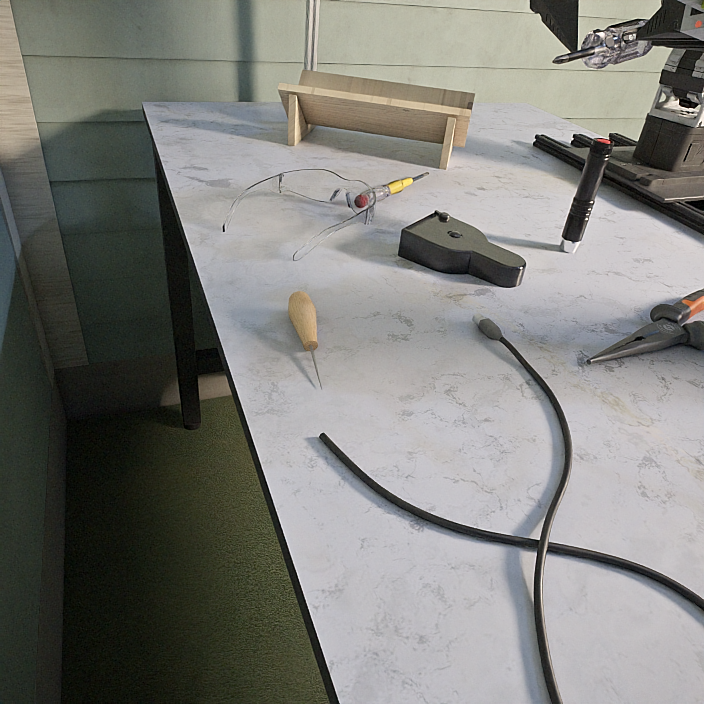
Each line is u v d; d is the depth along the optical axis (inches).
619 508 14.77
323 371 18.34
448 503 14.43
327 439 15.61
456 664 11.21
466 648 11.48
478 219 29.75
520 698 10.80
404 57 50.16
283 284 22.61
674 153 34.10
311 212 28.64
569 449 16.09
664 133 34.32
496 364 19.46
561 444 16.53
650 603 12.64
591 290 24.41
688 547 13.96
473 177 35.15
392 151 38.05
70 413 58.85
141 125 46.11
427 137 37.16
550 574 13.02
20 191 45.55
